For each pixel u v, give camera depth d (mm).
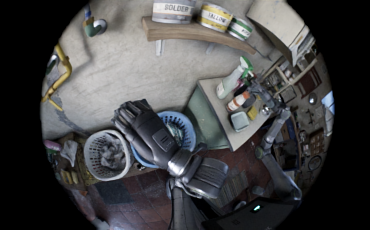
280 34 106
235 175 1142
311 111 586
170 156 156
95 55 143
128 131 138
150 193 806
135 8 97
